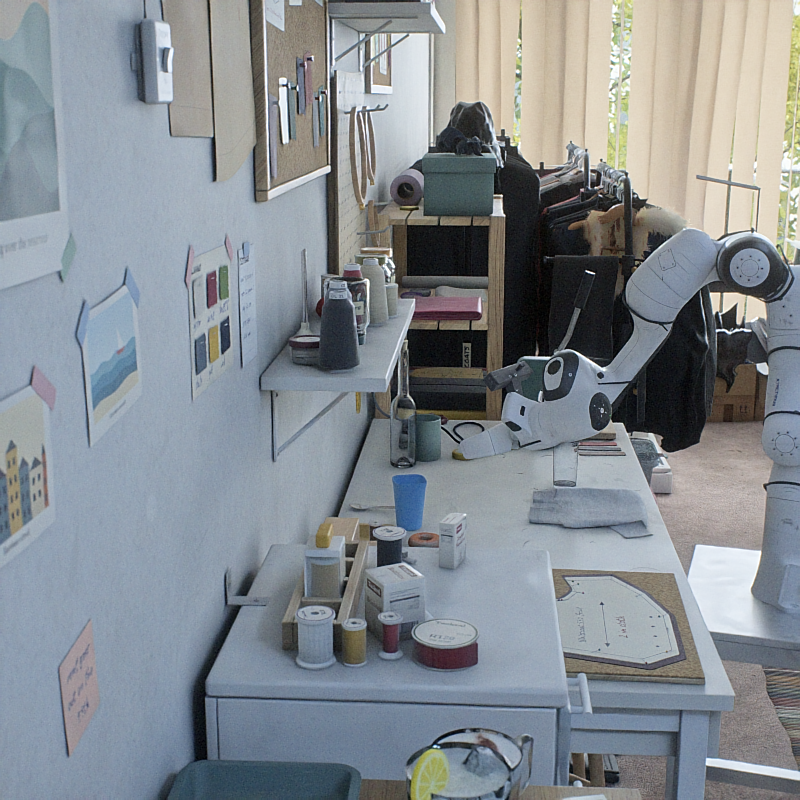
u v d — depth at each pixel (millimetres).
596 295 3806
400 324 2051
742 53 6229
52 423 873
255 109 1588
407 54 4610
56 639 888
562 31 6266
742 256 2143
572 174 5405
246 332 1568
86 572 953
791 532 2277
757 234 2210
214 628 1417
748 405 6079
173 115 1188
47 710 872
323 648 1306
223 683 1286
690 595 2072
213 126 1353
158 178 1144
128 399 1052
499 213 3259
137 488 1091
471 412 3304
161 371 1166
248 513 1613
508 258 4153
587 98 6359
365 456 2875
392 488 2639
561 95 6342
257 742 1300
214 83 1346
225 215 1440
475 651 1310
